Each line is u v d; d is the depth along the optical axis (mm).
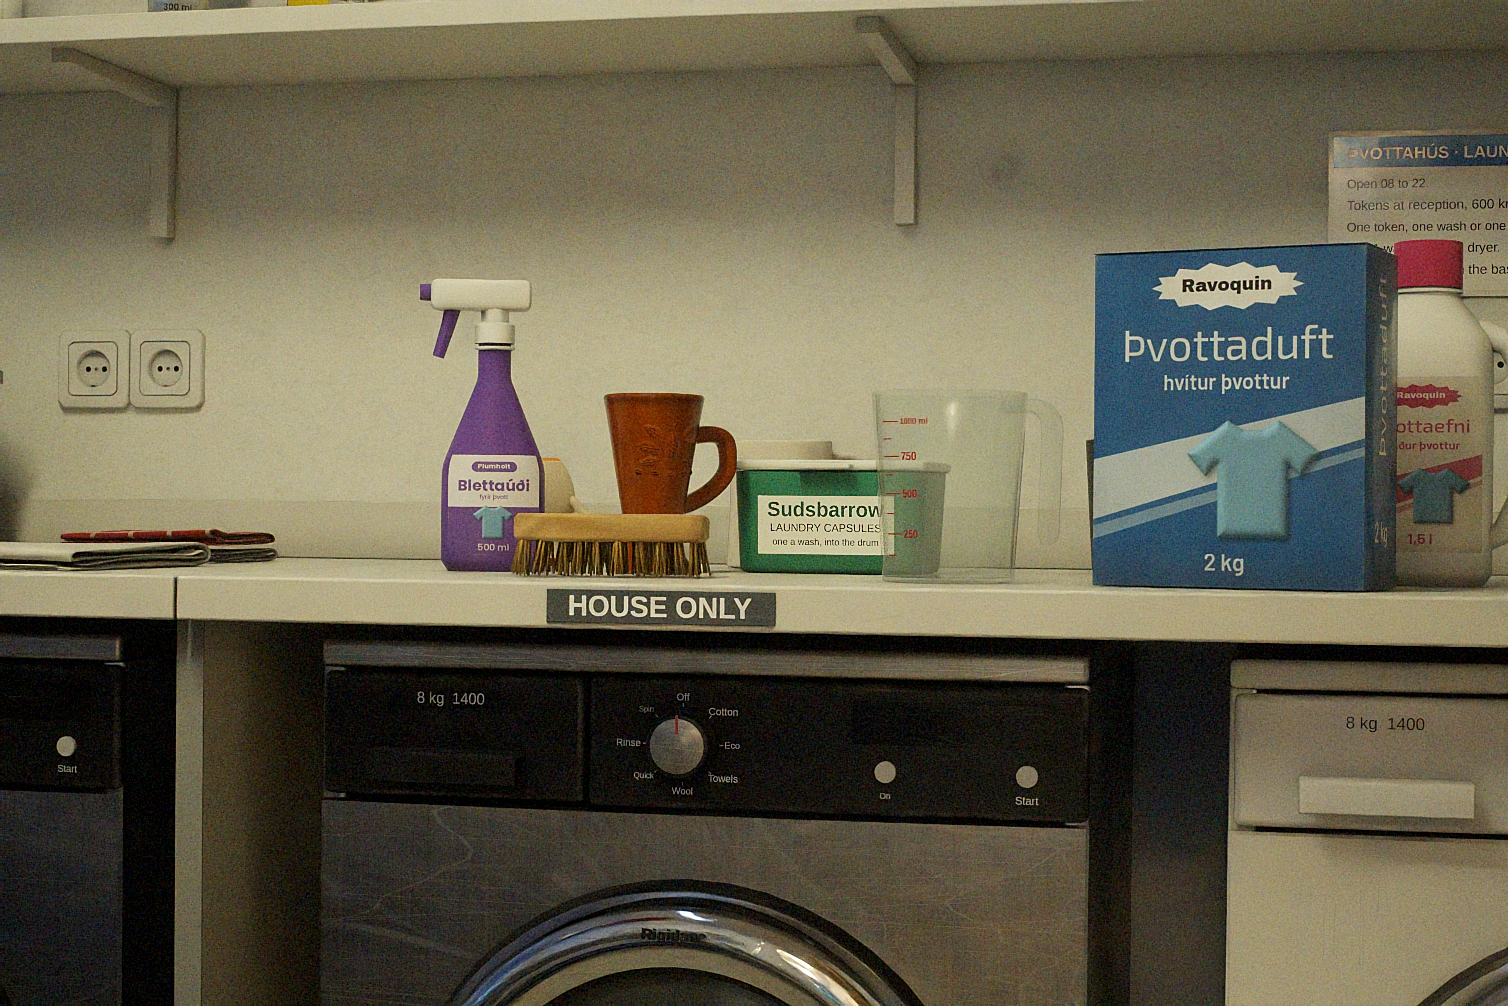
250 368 2571
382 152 2540
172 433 2590
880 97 2424
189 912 1859
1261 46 2295
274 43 2331
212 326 2581
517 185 2507
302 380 2558
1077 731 1769
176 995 1861
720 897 1808
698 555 1914
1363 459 1699
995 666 1785
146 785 1961
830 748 1809
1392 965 1723
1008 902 1784
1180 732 2357
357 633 2170
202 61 2427
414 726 1881
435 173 2527
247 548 2552
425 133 2529
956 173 2407
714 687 1829
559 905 1859
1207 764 2351
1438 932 1716
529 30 2259
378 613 1797
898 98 2398
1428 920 1718
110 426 2606
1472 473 1857
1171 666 2359
